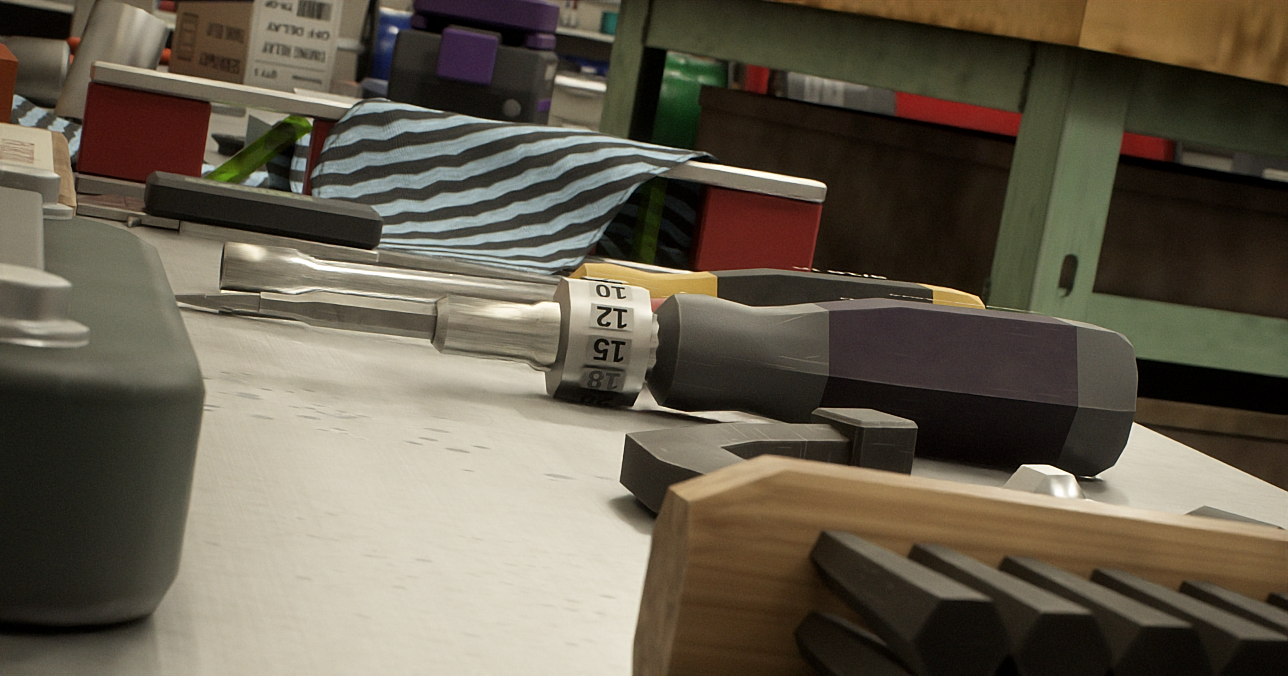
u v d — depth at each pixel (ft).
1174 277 6.594
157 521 1.320
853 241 6.897
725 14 7.183
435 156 3.547
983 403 2.416
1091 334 2.446
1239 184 6.609
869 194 6.859
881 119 6.830
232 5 6.988
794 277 2.805
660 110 21.049
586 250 3.538
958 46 6.485
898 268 6.761
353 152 3.526
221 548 1.551
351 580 1.527
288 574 1.514
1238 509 2.449
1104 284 6.518
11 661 1.237
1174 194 6.540
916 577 1.145
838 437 2.045
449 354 2.568
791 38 6.967
